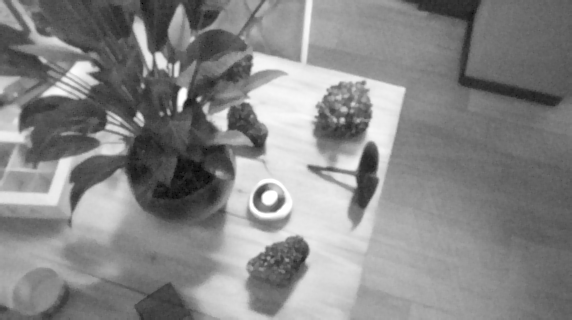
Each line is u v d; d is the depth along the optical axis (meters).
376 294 1.675
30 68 0.647
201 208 0.873
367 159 1.009
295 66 1.238
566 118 2.062
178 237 0.994
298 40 1.236
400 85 2.169
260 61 1.248
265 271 0.884
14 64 0.635
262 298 0.926
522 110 2.087
